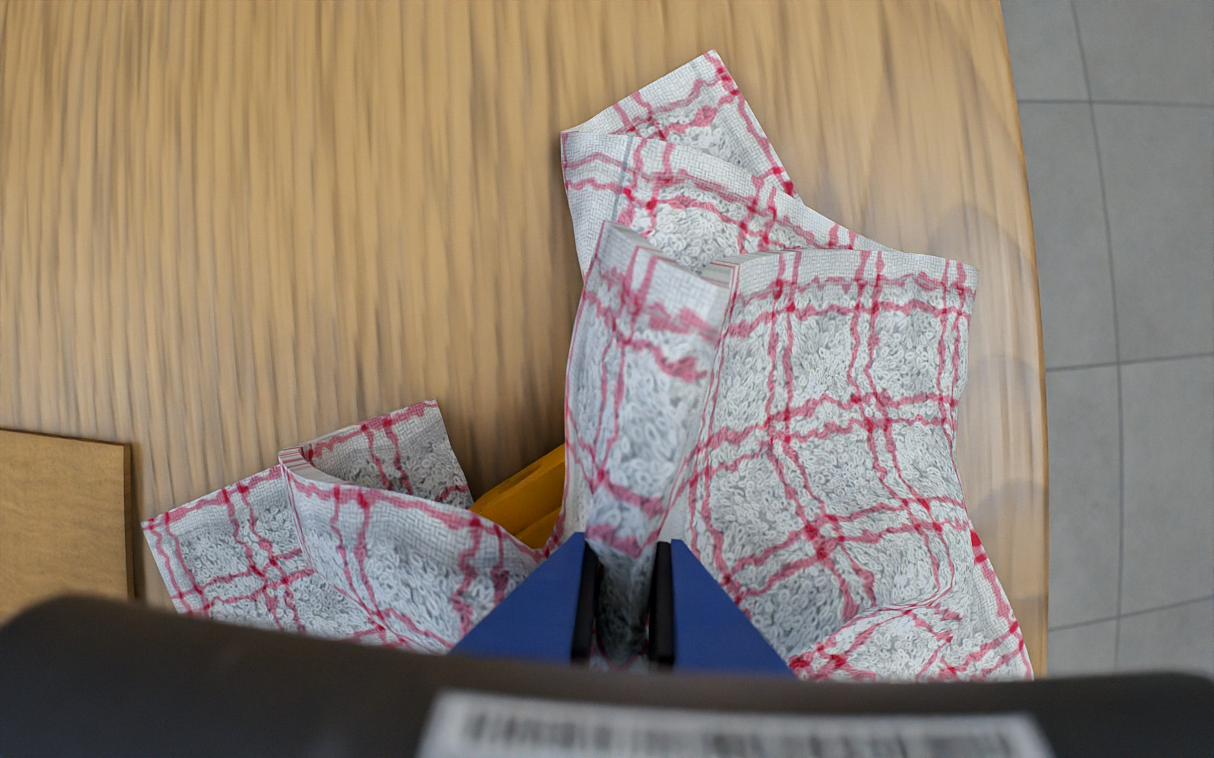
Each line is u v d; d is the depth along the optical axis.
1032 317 0.218
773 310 0.176
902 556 0.174
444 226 0.222
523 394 0.223
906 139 0.217
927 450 0.195
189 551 0.224
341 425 0.225
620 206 0.195
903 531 0.178
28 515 0.225
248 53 0.221
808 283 0.182
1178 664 1.138
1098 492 1.130
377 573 0.149
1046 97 1.106
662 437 0.130
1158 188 1.106
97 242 0.225
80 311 0.226
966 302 0.206
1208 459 1.122
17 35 0.223
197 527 0.223
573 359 0.156
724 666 0.109
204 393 0.226
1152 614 1.136
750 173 0.197
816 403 0.186
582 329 0.153
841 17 0.216
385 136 0.221
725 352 0.165
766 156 0.214
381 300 0.223
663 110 0.215
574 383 0.154
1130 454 1.126
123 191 0.224
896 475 0.188
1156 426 1.123
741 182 0.196
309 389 0.225
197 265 0.225
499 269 0.222
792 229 0.203
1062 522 1.134
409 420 0.214
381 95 0.221
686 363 0.129
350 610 0.223
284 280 0.224
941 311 0.202
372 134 0.221
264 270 0.224
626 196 0.194
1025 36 1.103
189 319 0.225
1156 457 1.125
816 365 0.186
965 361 0.209
